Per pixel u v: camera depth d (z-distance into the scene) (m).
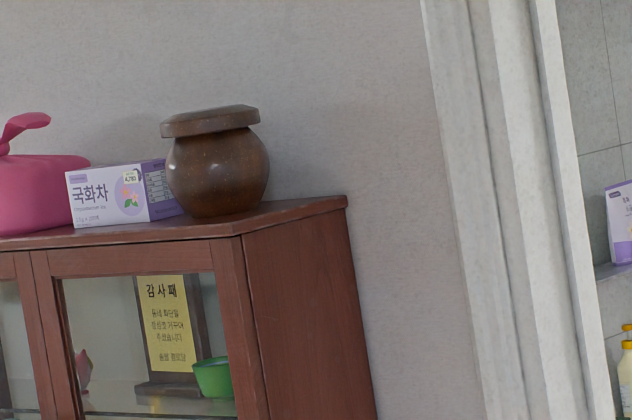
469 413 2.062
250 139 2.098
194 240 2.033
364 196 2.116
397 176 2.075
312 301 2.082
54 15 2.457
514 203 1.958
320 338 2.088
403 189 2.072
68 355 2.238
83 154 2.467
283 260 2.049
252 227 2.004
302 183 2.184
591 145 3.726
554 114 1.996
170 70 2.314
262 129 2.216
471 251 1.991
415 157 2.051
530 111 1.981
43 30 2.480
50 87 2.491
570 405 2.006
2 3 2.532
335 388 2.103
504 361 1.992
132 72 2.366
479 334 2.003
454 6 1.957
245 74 2.220
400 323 2.112
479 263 1.991
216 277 2.017
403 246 2.087
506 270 1.979
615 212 3.647
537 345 1.971
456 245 2.031
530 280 1.964
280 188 2.212
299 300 2.065
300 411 2.057
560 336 2.000
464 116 1.970
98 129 2.435
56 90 2.483
